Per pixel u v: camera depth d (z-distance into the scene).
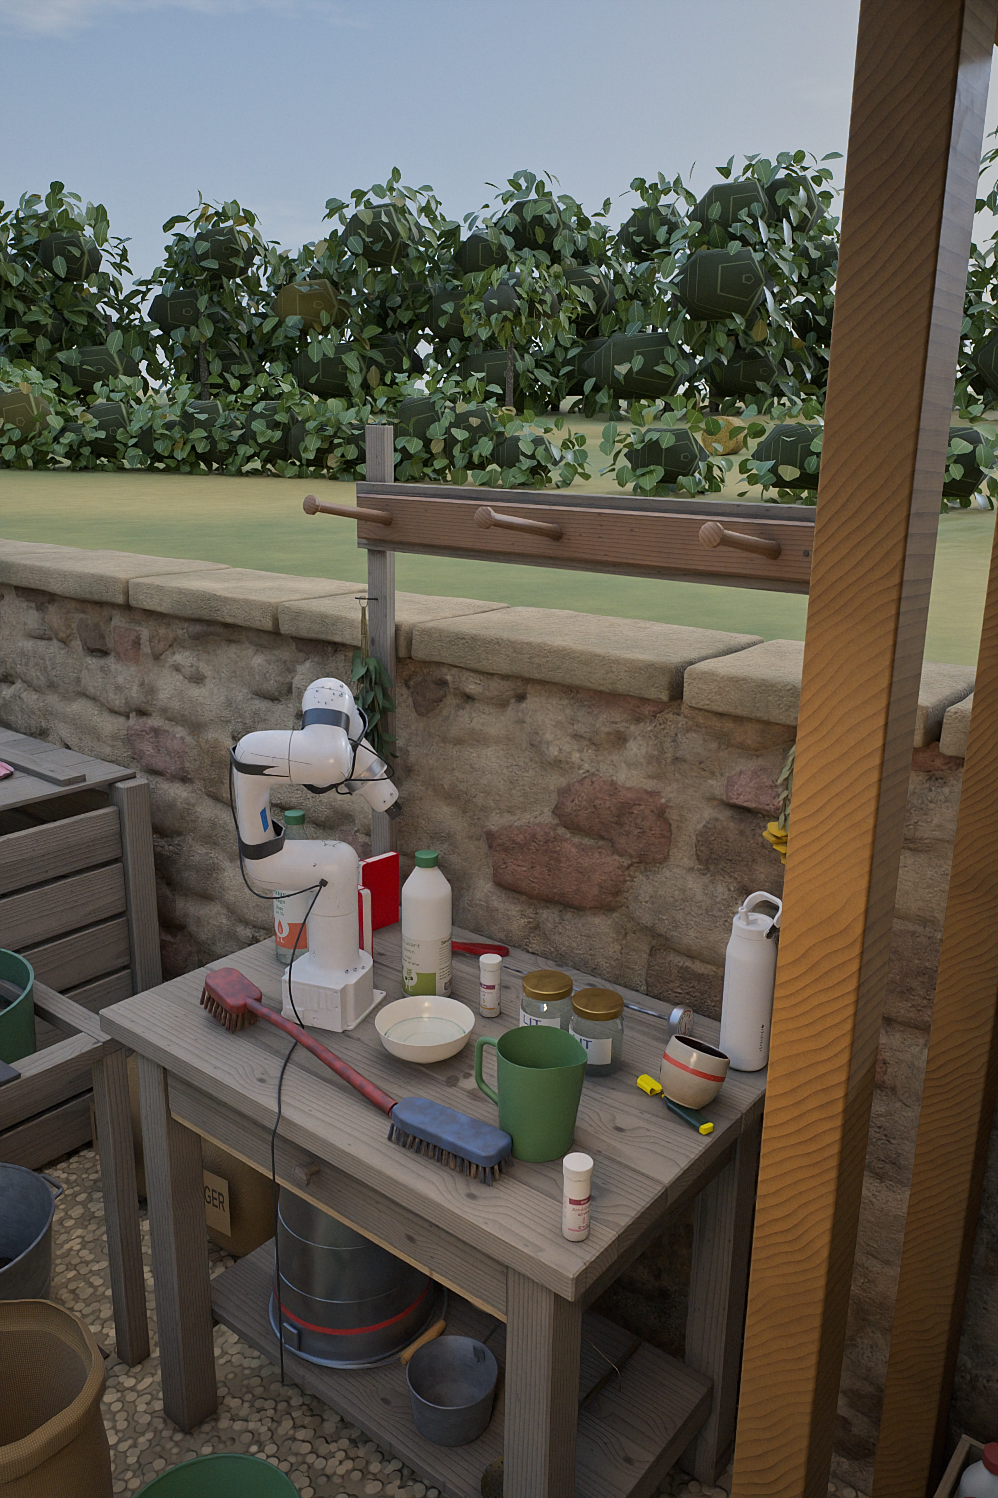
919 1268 1.633
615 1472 1.676
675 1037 1.599
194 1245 1.914
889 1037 1.732
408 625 2.147
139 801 2.669
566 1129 1.456
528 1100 1.429
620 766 1.949
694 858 1.887
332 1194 1.580
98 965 2.687
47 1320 1.761
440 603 2.373
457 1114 1.481
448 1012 1.759
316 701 1.677
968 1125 1.544
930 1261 1.620
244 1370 2.121
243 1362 2.139
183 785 2.782
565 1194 1.307
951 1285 1.607
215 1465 1.659
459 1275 1.443
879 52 0.850
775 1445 1.174
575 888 2.039
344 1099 1.588
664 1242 2.103
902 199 0.860
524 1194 1.396
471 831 2.200
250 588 2.517
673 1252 2.094
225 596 2.453
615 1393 1.814
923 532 0.938
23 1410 1.811
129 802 2.647
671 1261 2.100
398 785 2.301
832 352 0.916
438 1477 1.663
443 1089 1.616
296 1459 1.941
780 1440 1.168
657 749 1.885
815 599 0.966
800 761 1.004
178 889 2.840
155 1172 1.865
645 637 2.000
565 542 1.773
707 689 1.757
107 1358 2.143
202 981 1.919
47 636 3.040
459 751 2.167
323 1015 1.766
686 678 1.777
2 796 2.491
